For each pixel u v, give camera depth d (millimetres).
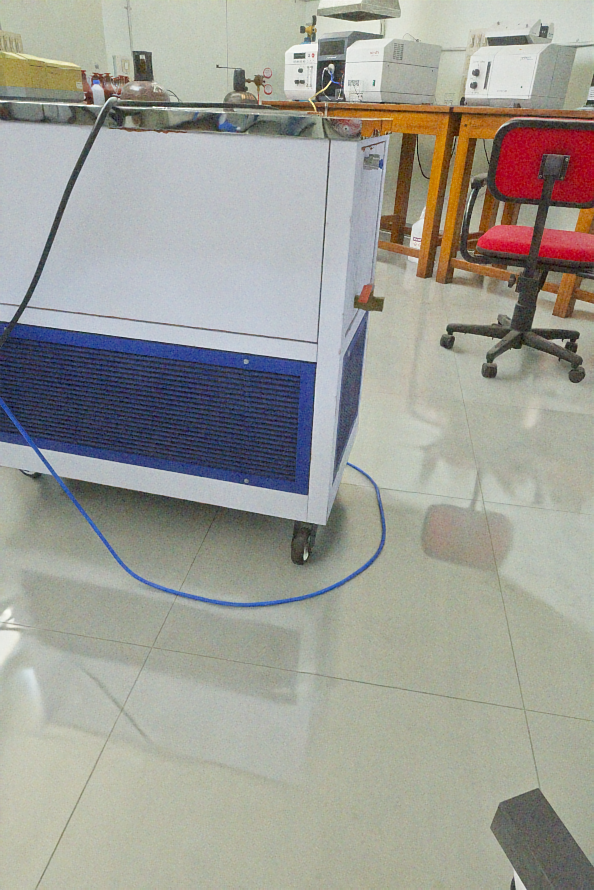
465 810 814
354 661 1027
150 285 1005
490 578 1228
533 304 2248
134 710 927
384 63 3431
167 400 1114
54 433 1221
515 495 1505
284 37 4806
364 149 908
